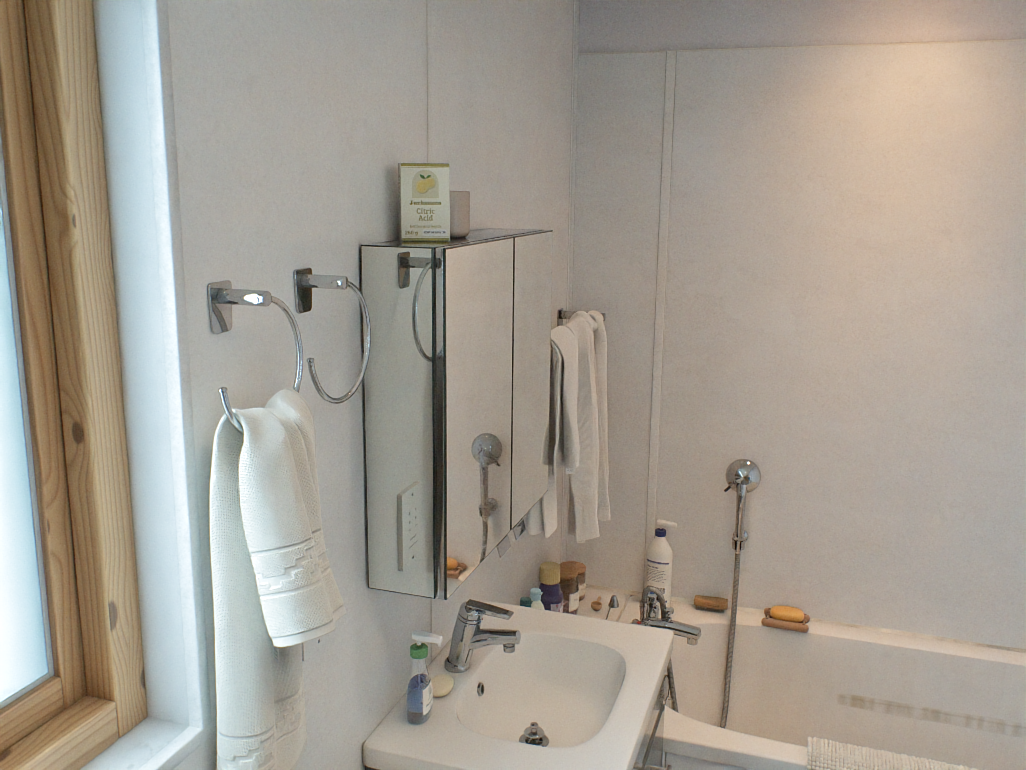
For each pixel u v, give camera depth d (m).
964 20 2.223
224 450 1.091
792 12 2.338
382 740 1.604
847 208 2.385
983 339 2.344
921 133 2.299
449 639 1.963
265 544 1.080
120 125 1.025
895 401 2.439
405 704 1.715
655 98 2.483
